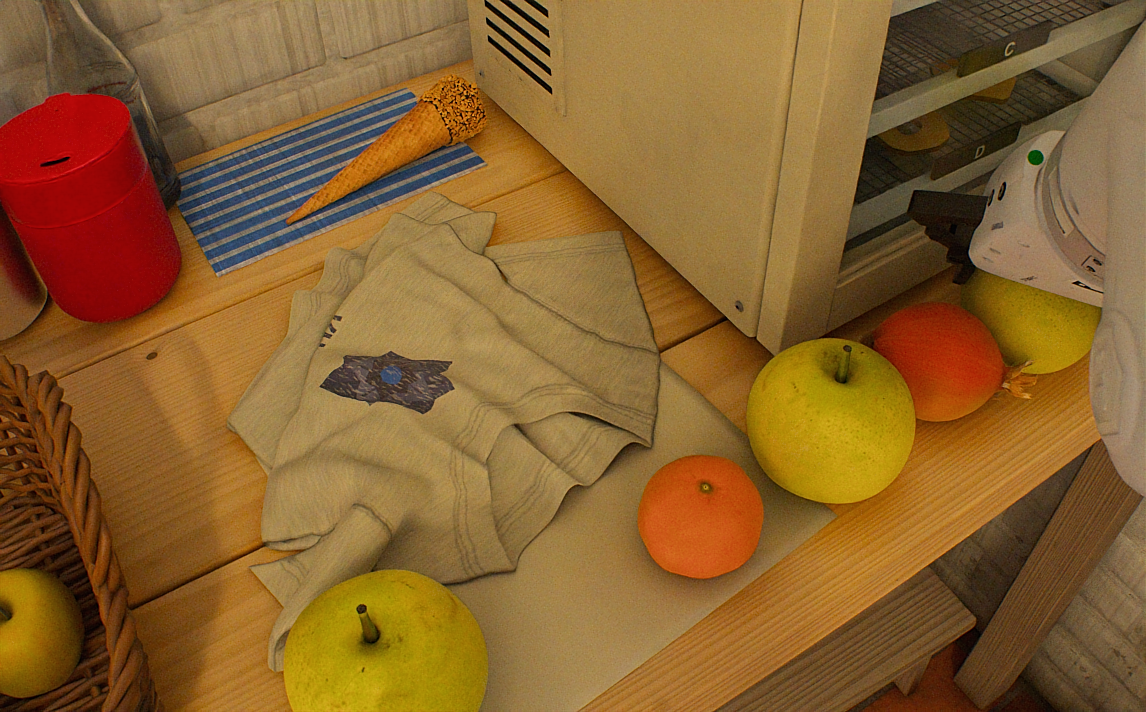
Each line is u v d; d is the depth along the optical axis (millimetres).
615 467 511
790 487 466
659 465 511
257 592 463
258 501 501
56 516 488
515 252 630
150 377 565
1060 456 528
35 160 517
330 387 520
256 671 433
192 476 513
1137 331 249
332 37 740
